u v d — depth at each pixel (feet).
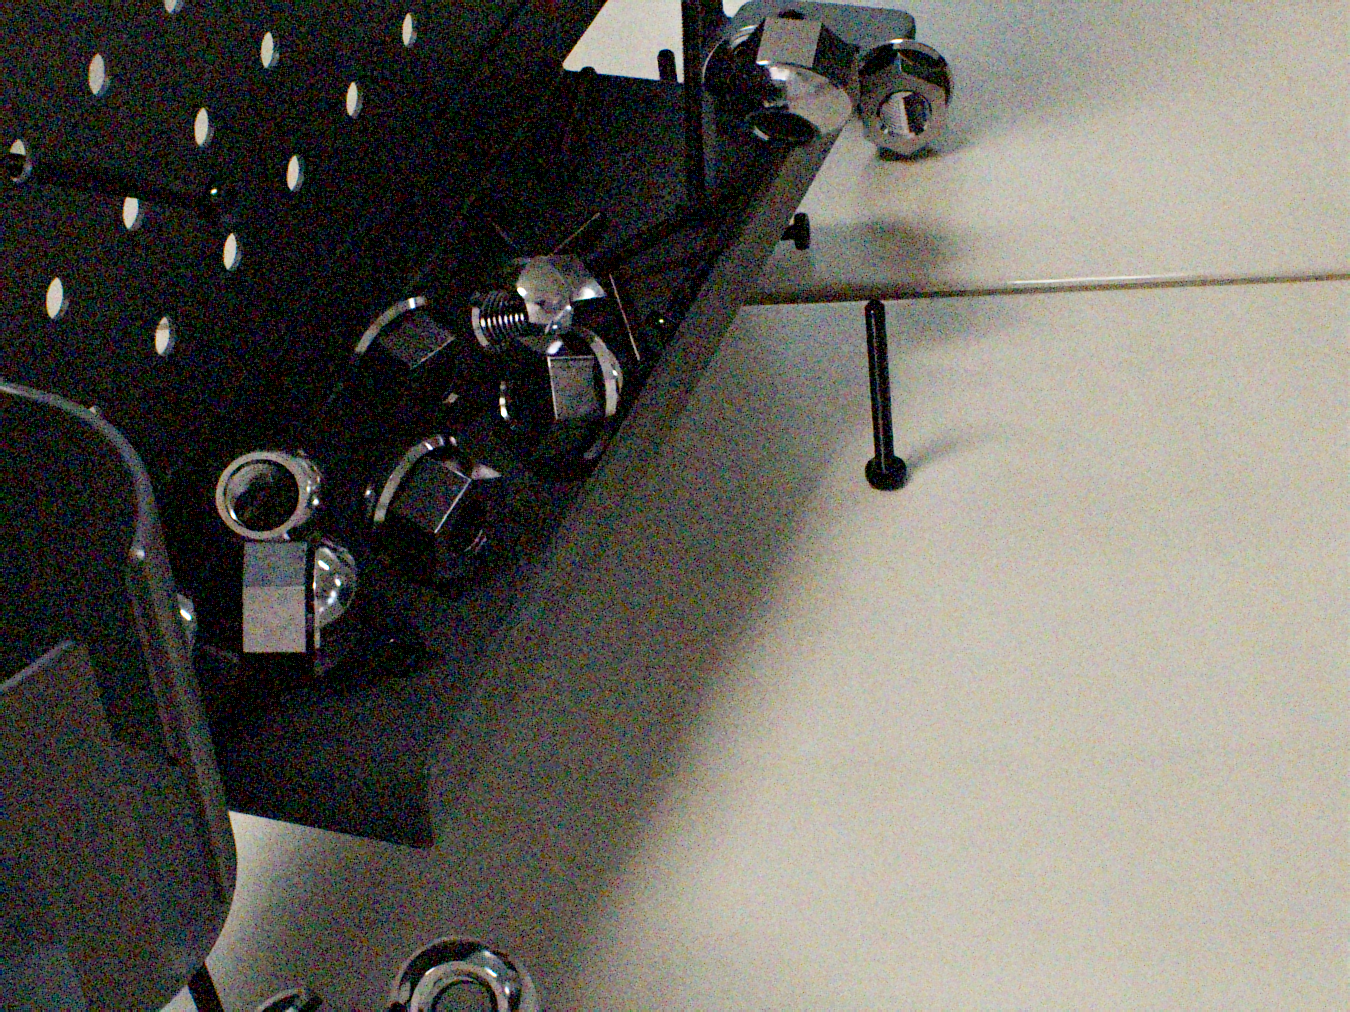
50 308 2.267
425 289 1.956
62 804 1.181
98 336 1.612
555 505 1.771
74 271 1.579
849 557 1.954
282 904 1.762
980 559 1.940
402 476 1.688
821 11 2.474
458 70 1.995
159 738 1.378
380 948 1.728
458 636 1.689
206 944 1.296
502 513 1.726
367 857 1.785
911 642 1.885
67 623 1.364
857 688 1.857
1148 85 2.358
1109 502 1.971
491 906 1.745
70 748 1.171
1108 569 1.920
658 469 2.044
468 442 1.826
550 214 2.010
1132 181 2.258
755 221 1.906
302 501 1.693
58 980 1.288
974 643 1.879
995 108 2.354
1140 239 2.199
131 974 1.252
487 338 1.836
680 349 1.808
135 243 1.634
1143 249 2.189
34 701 1.147
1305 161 2.256
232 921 1.756
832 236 2.240
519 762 1.836
